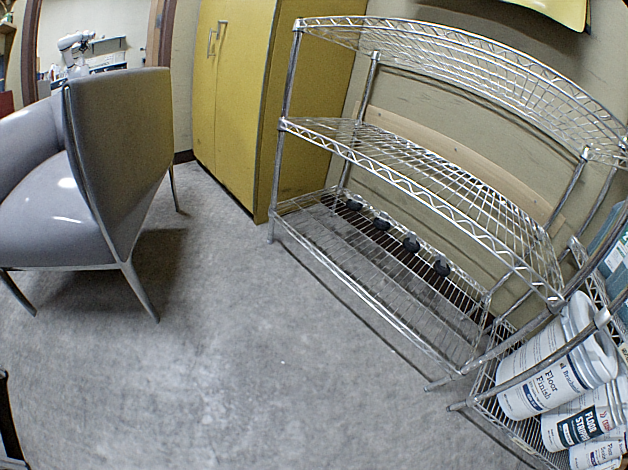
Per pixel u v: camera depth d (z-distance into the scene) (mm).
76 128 209
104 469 190
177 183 1270
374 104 859
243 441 410
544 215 476
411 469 362
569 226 408
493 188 609
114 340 514
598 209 292
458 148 661
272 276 869
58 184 326
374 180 1020
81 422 263
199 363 556
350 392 567
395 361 661
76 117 199
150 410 399
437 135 703
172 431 376
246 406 491
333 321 759
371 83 786
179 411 428
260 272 873
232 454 374
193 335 620
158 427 370
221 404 479
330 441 443
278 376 580
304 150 993
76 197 338
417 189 872
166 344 570
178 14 757
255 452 392
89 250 358
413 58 585
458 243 802
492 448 356
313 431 463
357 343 703
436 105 667
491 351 376
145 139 517
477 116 569
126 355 495
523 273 598
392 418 503
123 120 362
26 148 305
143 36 2105
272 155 889
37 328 384
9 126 205
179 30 845
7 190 257
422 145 765
